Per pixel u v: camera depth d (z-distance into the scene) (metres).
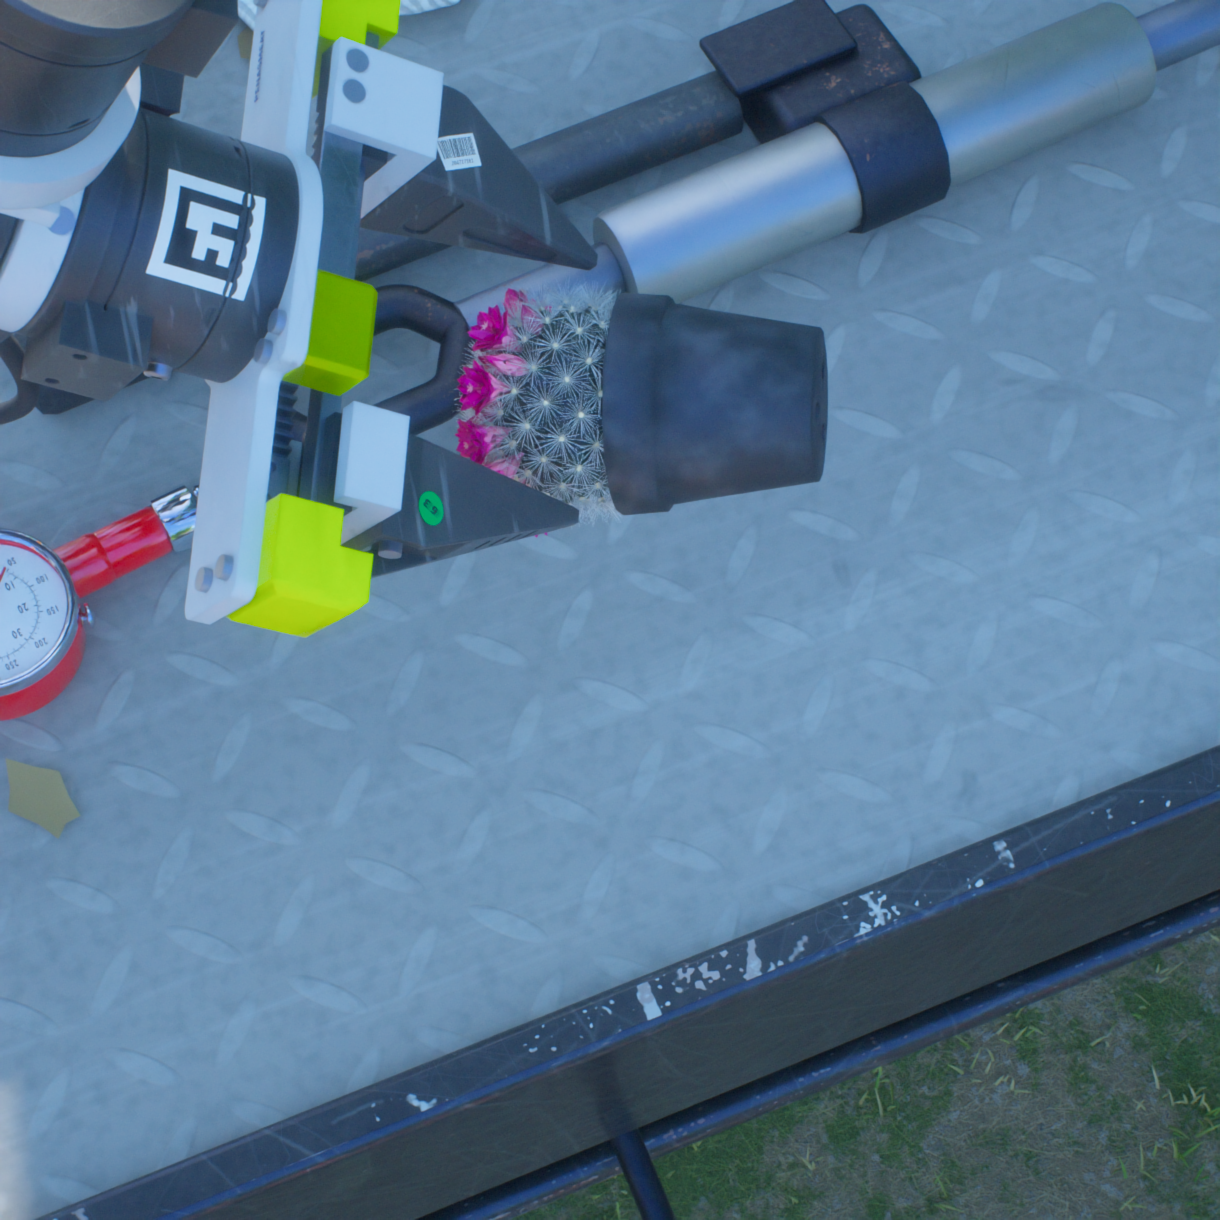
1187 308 0.988
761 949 0.869
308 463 0.602
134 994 0.875
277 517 0.570
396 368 0.978
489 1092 0.850
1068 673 0.924
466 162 0.636
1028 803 0.904
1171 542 0.946
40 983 0.877
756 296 0.991
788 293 0.991
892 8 1.048
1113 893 0.942
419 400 0.932
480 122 0.643
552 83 1.033
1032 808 0.903
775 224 0.961
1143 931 1.096
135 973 0.878
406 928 0.885
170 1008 0.873
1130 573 0.941
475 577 0.941
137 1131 0.856
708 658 0.927
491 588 0.939
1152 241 1.001
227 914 0.887
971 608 0.935
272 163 0.589
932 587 0.939
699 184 0.960
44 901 0.889
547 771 0.909
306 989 0.876
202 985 0.876
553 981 0.877
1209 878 0.980
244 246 0.576
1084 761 0.910
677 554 0.944
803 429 0.638
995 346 0.981
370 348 0.586
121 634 0.931
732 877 0.892
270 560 0.568
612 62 1.037
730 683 0.923
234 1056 0.866
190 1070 0.864
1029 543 0.946
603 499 0.668
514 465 0.653
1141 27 0.990
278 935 0.884
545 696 0.921
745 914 0.887
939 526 0.949
